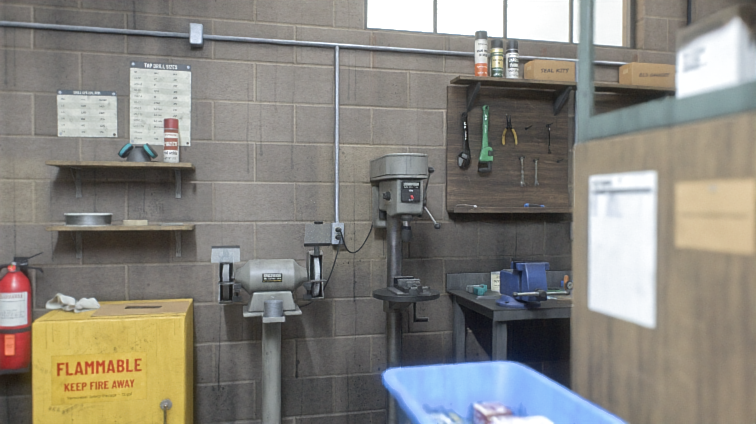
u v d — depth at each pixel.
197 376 3.001
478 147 3.315
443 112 3.287
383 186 2.922
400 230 2.952
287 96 3.084
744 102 0.845
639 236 1.042
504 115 3.348
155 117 2.932
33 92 2.807
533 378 1.272
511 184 3.365
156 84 2.930
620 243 1.094
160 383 2.500
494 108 3.333
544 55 3.423
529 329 3.429
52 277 2.837
